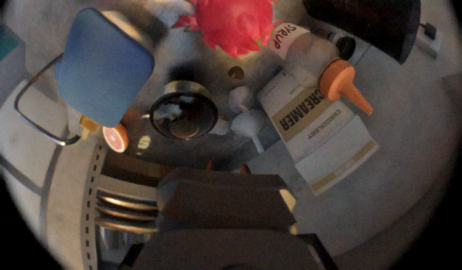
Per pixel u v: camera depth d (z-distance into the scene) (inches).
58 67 4.15
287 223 2.16
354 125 6.32
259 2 4.97
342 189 8.39
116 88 5.90
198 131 8.94
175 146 13.94
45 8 15.04
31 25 13.63
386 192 5.02
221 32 5.56
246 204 2.95
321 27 10.49
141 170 16.40
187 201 2.81
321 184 6.82
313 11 8.24
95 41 4.29
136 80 6.01
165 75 9.94
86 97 5.54
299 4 8.87
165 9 7.27
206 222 2.03
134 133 12.61
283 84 11.31
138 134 11.65
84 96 5.46
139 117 11.58
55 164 19.27
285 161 14.19
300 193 11.15
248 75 11.83
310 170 7.39
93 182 9.20
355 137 6.34
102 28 4.12
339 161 6.76
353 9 4.91
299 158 7.70
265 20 5.35
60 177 19.06
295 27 6.51
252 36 5.43
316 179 7.24
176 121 7.96
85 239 3.81
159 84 10.23
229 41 5.95
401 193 3.74
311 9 8.27
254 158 17.41
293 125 9.09
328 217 7.82
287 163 13.90
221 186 3.66
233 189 3.61
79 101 5.49
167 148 13.87
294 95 10.11
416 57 5.76
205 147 15.25
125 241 13.30
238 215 2.50
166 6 7.17
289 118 9.56
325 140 7.07
